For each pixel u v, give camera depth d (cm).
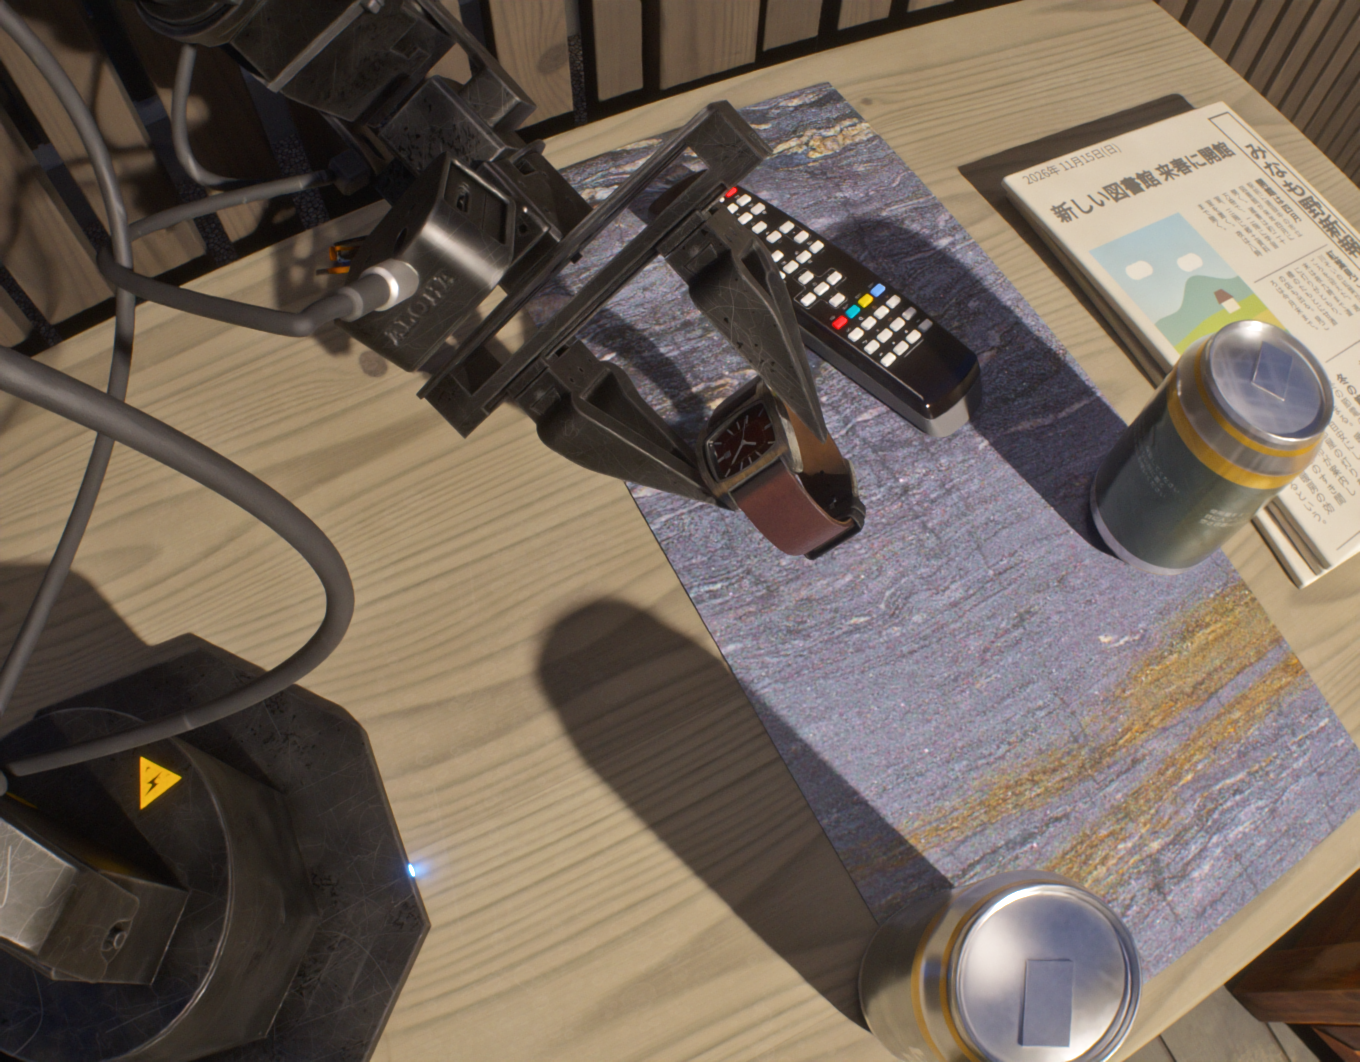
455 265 23.5
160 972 26.9
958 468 44.7
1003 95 57.1
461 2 227.7
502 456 44.9
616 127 54.9
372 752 38.3
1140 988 23.5
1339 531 41.2
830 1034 33.9
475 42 31.6
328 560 15.3
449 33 30.1
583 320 33.4
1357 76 109.1
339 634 17.8
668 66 57.2
